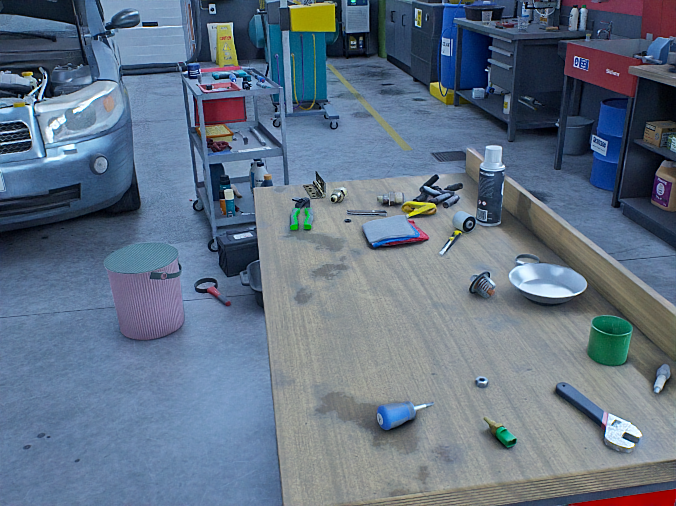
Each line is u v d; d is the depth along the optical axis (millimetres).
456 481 862
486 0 7473
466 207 1791
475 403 1010
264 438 2218
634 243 3609
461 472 876
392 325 1229
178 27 10174
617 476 886
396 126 6220
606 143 4299
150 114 6991
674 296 3049
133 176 3867
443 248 1529
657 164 3900
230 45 9890
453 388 1046
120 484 2040
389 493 845
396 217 1642
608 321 1126
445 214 1746
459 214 1629
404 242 1571
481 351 1141
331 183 2010
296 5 5976
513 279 1321
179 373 2581
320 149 5543
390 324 1233
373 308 1290
